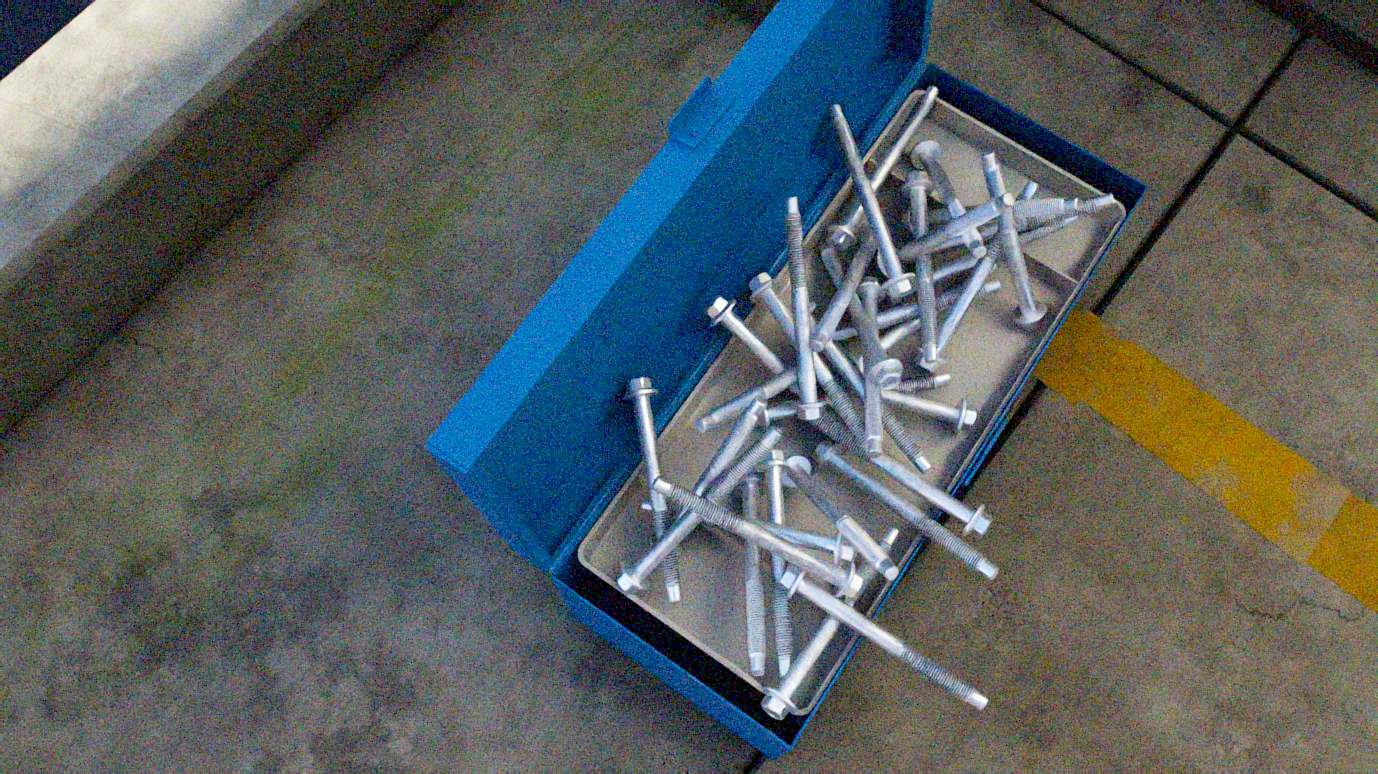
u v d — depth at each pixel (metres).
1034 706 0.939
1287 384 1.031
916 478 0.814
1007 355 0.889
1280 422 1.019
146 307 1.053
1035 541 0.983
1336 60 1.141
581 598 0.795
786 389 0.880
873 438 0.799
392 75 1.134
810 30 0.711
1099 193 0.906
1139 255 1.127
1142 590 0.970
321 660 0.951
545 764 0.925
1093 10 1.161
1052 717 0.936
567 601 0.877
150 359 1.036
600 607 0.964
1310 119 1.120
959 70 1.137
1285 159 1.110
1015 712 0.937
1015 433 1.014
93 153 0.932
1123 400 1.025
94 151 0.933
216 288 1.059
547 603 0.967
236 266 1.066
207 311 1.052
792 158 0.880
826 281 0.909
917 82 0.937
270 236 1.077
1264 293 1.059
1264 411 1.022
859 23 0.856
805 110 0.853
